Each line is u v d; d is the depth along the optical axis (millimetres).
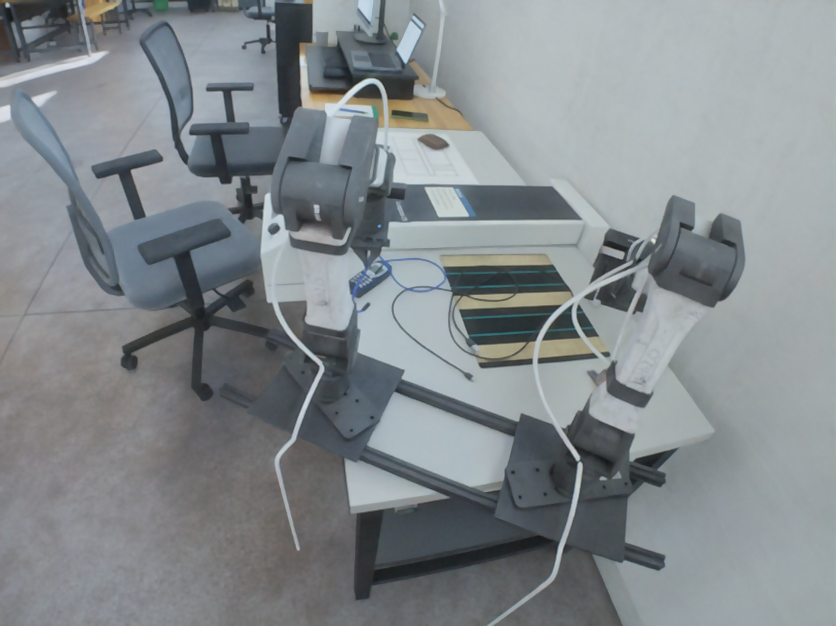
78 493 1228
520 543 1145
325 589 1154
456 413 753
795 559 671
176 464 1362
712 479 877
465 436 729
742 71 744
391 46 2323
